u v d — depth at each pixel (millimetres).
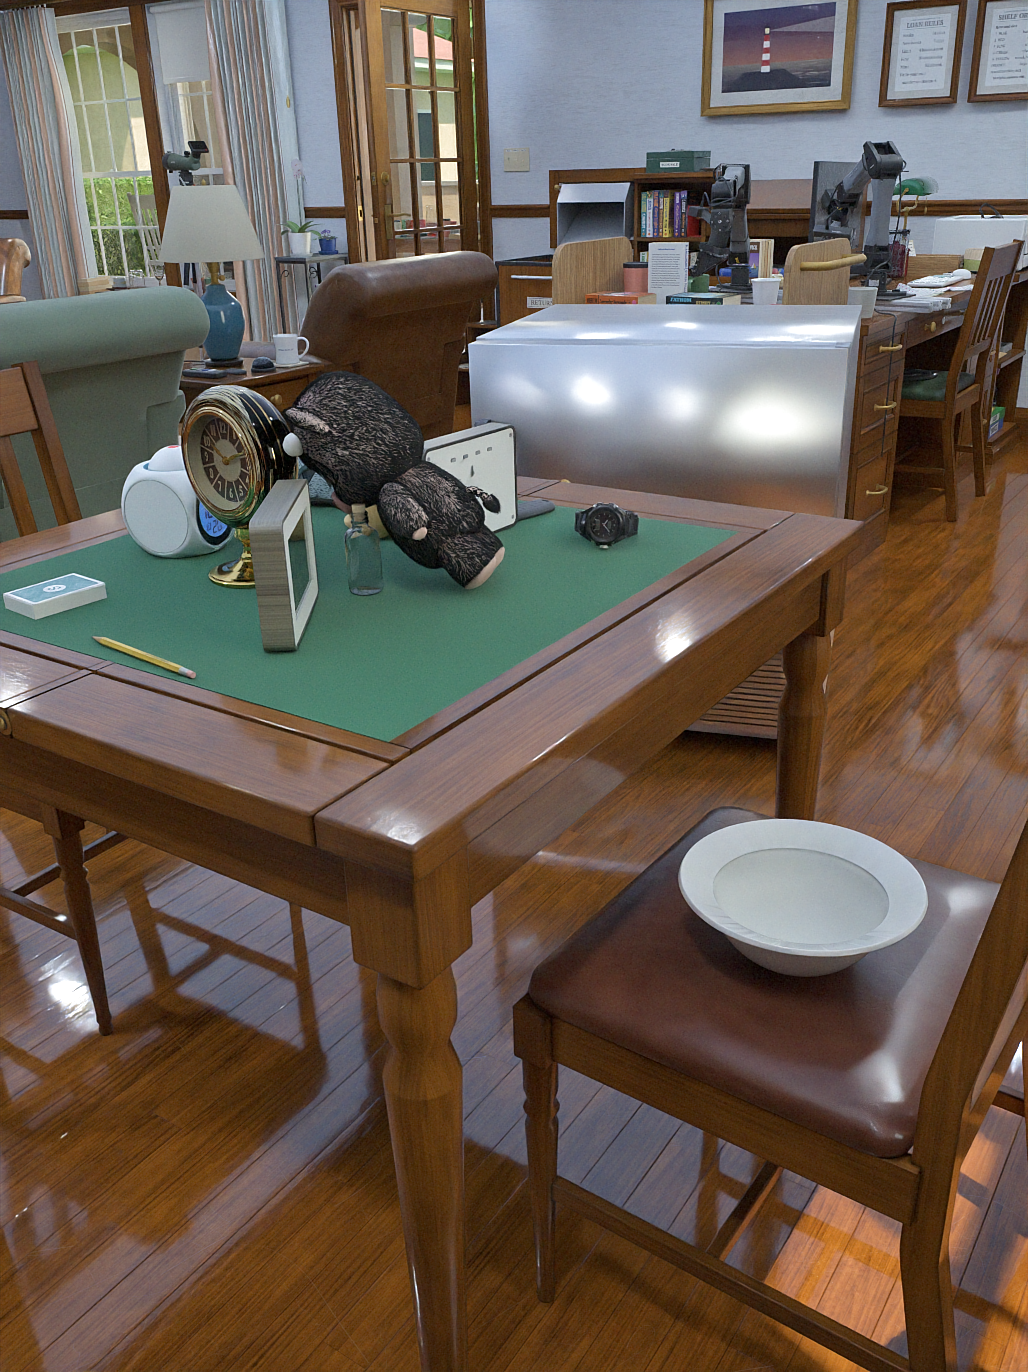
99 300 3234
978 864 2186
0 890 1856
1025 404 5334
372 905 906
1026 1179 1512
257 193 7205
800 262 2999
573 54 5936
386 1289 1389
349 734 1009
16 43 7883
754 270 4238
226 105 7076
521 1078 1704
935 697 2865
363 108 6864
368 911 911
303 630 1228
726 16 5445
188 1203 1513
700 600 1294
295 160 6652
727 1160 1554
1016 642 3174
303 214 7107
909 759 2574
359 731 1014
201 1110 1663
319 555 1486
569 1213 1482
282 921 2079
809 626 1566
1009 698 2848
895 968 1177
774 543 1479
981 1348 1299
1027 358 5263
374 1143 1598
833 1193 1500
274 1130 1625
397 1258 1428
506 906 2103
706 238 5356
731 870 1241
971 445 4781
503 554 1371
